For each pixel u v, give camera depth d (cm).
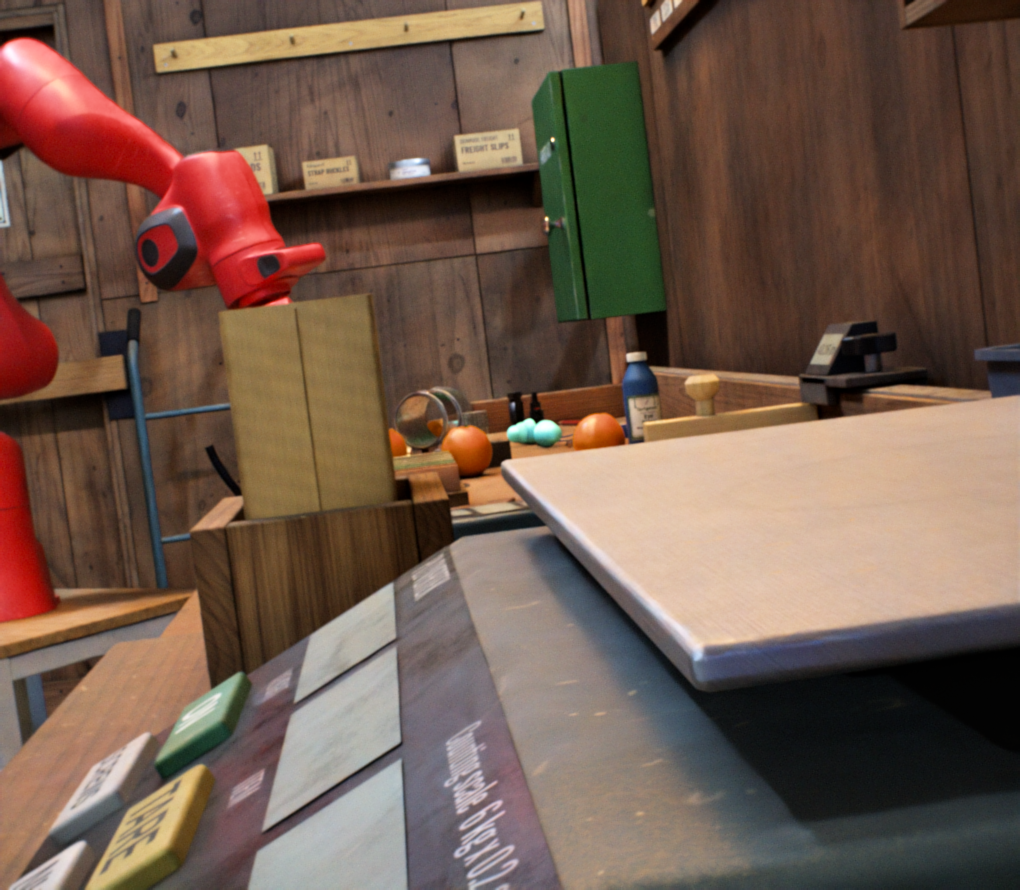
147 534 436.3
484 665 24.4
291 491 58.2
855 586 16.5
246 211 190.9
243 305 192.0
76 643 206.3
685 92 214.5
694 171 215.3
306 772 24.7
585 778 17.1
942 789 15.1
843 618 15.0
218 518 59.6
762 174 178.8
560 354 441.3
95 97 204.7
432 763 20.8
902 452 29.1
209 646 56.6
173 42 429.6
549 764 17.9
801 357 172.2
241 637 56.7
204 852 23.9
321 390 58.1
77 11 427.4
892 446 30.4
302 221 434.6
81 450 441.5
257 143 432.6
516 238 438.7
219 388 435.5
